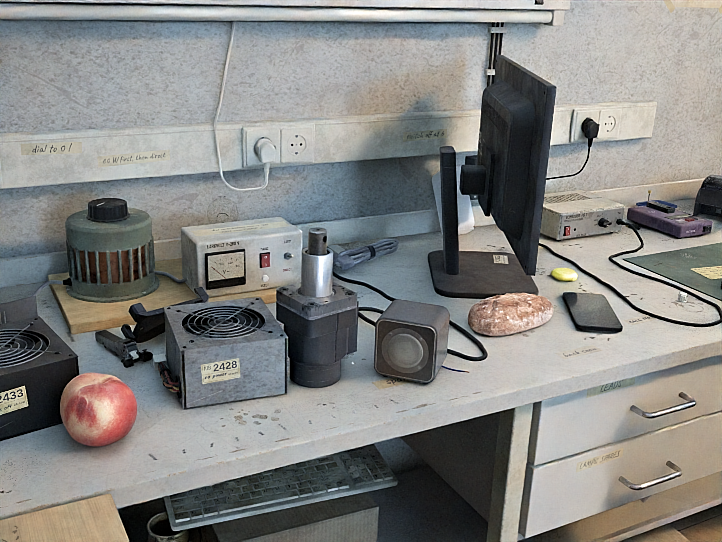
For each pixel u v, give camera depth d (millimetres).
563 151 1997
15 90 1388
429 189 1848
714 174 2076
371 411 1078
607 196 2061
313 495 1513
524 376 1188
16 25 1358
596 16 1913
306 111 1648
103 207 1342
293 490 1515
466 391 1139
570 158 2014
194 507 1456
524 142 1308
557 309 1434
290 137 1602
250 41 1550
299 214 1715
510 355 1252
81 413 936
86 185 1493
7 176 1396
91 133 1437
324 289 1099
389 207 1814
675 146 2172
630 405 1318
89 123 1461
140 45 1460
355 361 1215
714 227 1954
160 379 1142
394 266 1617
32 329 1080
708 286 1562
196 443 991
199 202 1604
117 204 1359
